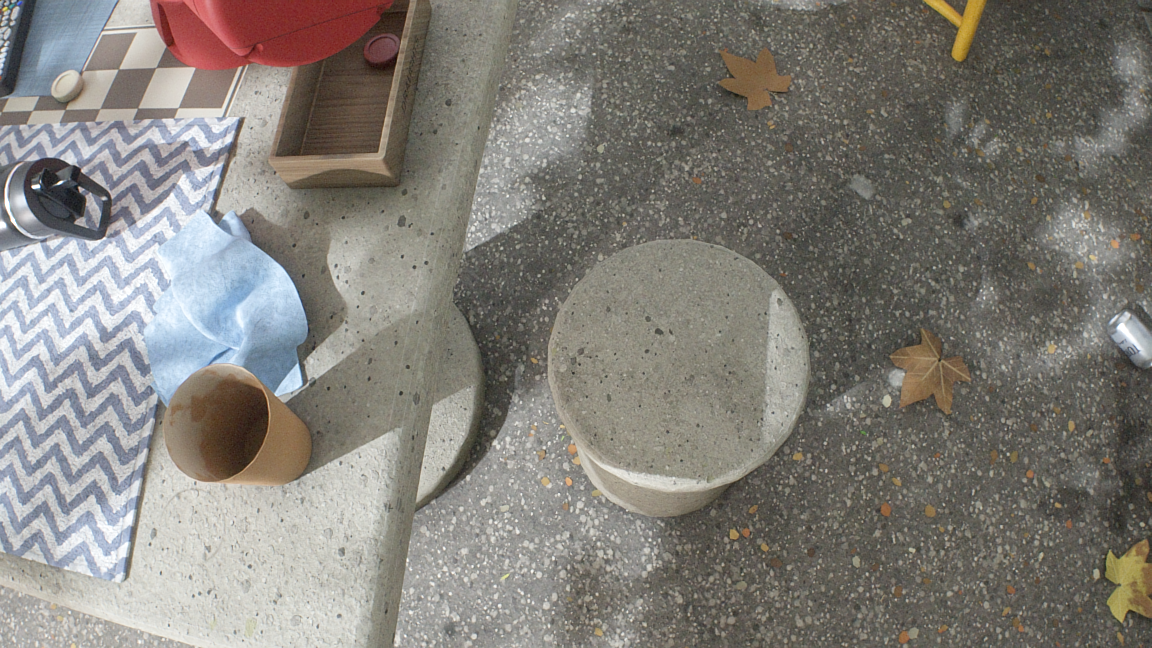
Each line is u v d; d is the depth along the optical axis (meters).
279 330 0.514
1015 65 1.514
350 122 0.606
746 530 1.198
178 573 0.486
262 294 0.538
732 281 0.875
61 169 0.536
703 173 1.427
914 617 1.137
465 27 0.644
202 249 0.561
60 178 0.508
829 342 1.305
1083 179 1.410
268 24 0.416
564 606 1.166
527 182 1.431
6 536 0.491
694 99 1.488
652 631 1.148
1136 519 1.169
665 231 1.387
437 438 1.201
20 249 0.580
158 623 0.475
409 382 0.535
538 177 1.434
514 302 1.347
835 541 1.187
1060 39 1.542
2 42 0.649
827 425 1.254
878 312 1.321
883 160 1.430
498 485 1.236
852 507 1.205
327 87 0.620
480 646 1.146
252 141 0.610
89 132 0.620
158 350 0.530
